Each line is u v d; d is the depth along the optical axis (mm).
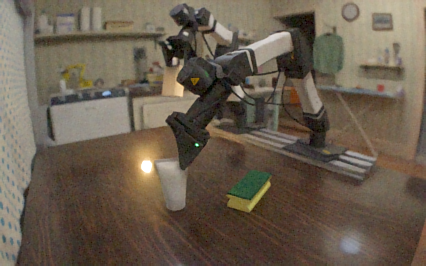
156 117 2157
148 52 2797
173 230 466
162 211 537
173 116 498
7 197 382
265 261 369
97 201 570
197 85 471
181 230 467
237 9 3470
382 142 2713
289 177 689
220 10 3289
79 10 2194
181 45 730
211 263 373
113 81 2615
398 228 385
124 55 2628
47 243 388
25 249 355
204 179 702
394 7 2195
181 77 473
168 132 1247
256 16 3734
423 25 1921
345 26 2872
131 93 2027
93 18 2169
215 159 859
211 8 3192
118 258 377
